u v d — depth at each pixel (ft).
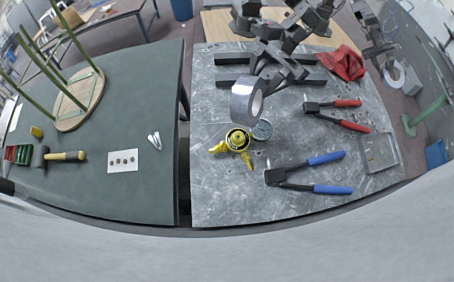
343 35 2.783
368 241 0.344
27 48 0.708
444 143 3.453
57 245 0.334
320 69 1.955
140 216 1.419
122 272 0.322
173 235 1.042
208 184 1.429
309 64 1.970
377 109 1.731
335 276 0.236
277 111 1.701
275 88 1.175
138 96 1.956
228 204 1.362
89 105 1.863
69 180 1.517
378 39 1.194
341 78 1.909
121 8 4.853
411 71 5.338
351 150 1.522
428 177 0.733
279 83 1.116
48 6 6.509
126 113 1.864
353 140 1.566
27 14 5.558
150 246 0.681
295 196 1.372
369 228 0.456
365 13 1.153
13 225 0.241
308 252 0.451
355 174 1.420
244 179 1.444
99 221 1.285
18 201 0.752
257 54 1.203
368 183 1.370
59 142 1.714
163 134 1.754
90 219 1.285
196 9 7.569
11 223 0.241
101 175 1.565
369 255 0.256
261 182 1.431
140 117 1.839
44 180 1.481
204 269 0.425
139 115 1.849
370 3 10.759
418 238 0.171
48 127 1.813
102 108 1.905
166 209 1.457
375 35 1.206
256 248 0.633
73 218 1.066
